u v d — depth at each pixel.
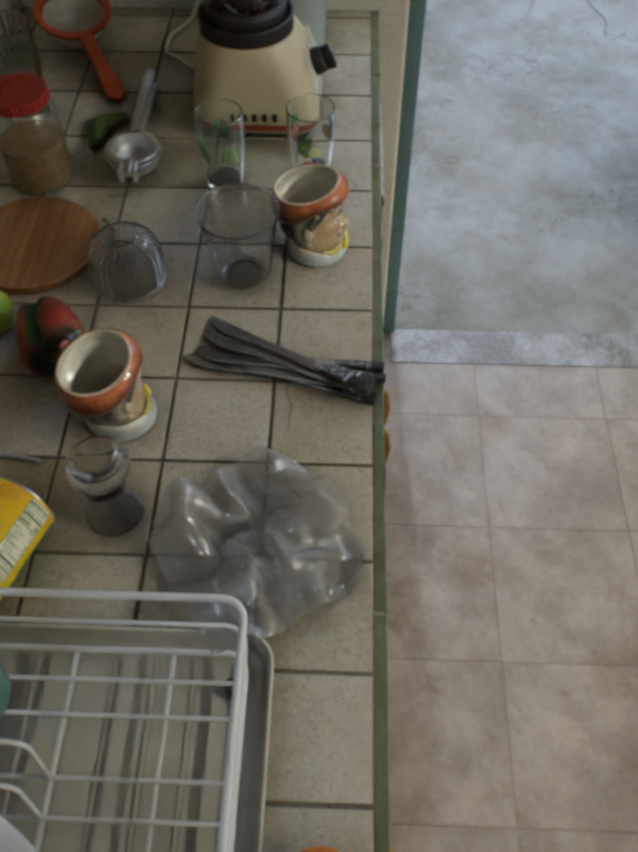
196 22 1.388
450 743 1.590
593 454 1.970
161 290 1.029
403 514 1.879
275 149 1.190
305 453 0.888
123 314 1.005
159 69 1.309
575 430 2.011
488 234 2.414
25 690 0.738
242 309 1.010
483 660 1.683
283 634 0.771
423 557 1.817
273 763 0.705
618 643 1.702
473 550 1.826
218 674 0.746
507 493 1.909
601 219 2.449
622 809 1.521
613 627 1.722
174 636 0.755
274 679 0.747
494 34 3.032
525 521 1.867
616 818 1.512
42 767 0.654
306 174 1.031
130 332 0.989
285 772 0.701
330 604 0.788
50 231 1.074
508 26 3.063
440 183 2.548
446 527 1.859
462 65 2.917
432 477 1.935
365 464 0.880
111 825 0.674
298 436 0.900
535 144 2.657
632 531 1.851
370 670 0.751
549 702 1.634
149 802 0.684
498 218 2.454
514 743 1.589
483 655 1.689
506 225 2.436
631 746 1.585
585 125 2.713
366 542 0.826
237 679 0.616
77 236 1.068
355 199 1.126
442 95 2.814
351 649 0.763
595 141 2.664
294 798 0.689
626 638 1.708
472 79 2.868
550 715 1.619
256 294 1.024
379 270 1.050
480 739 1.594
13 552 0.763
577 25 3.065
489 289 2.286
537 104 2.782
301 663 0.755
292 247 1.049
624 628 1.721
